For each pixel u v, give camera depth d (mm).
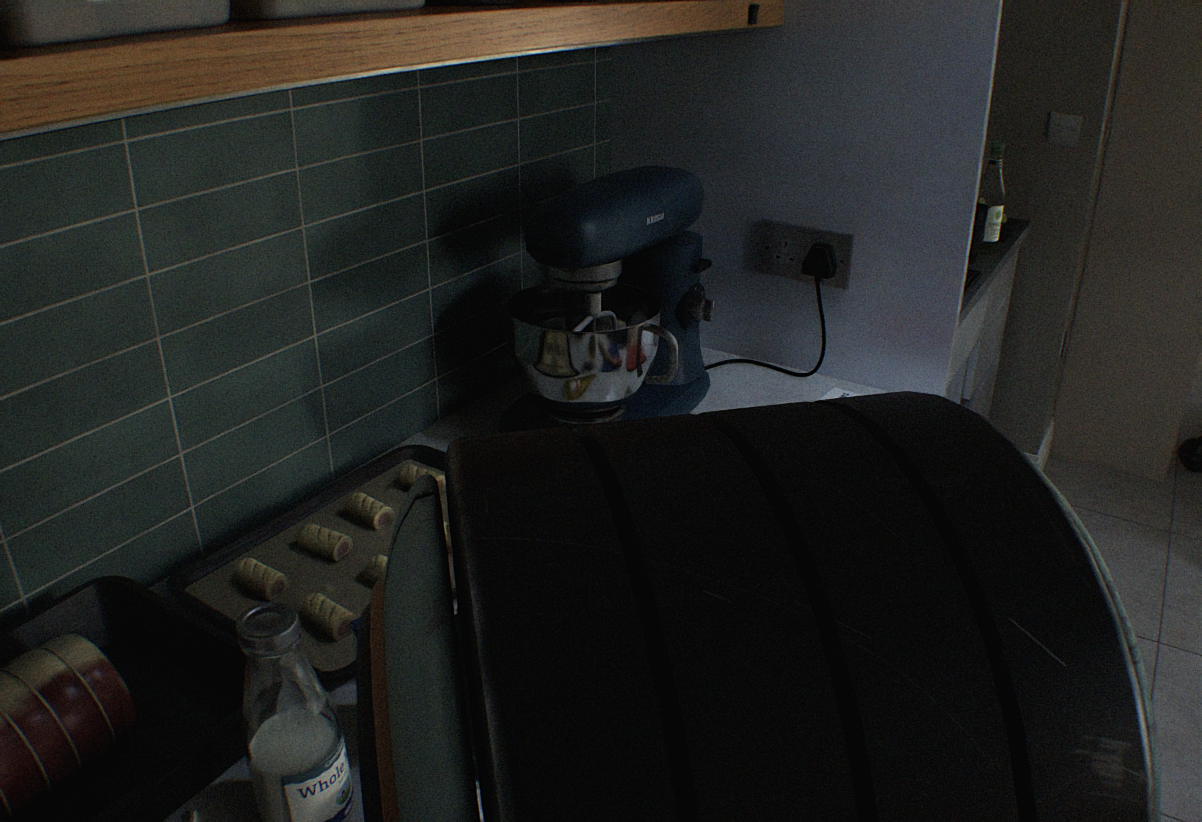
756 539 72
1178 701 2061
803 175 1387
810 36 1304
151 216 863
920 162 1289
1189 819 1748
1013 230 2471
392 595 77
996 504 76
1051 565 72
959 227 1294
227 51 577
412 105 1129
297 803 653
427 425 1303
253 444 1041
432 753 64
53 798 684
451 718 64
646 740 62
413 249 1195
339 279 1097
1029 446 2876
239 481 1035
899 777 64
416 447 1216
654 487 76
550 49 910
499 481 77
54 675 692
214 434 991
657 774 61
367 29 673
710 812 61
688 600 68
